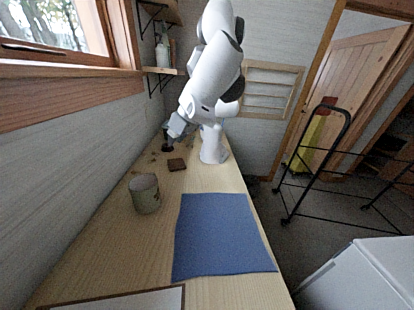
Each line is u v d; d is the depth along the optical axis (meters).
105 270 0.355
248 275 0.374
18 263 0.284
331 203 1.867
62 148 0.368
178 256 0.393
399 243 0.425
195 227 0.473
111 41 0.646
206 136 0.765
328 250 1.320
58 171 0.359
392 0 1.139
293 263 1.195
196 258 0.394
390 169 2.412
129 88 0.673
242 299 0.332
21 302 0.291
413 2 1.159
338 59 1.984
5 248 0.264
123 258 0.380
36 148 0.309
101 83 0.482
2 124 0.243
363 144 1.955
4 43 0.302
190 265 0.377
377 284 0.370
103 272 0.351
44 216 0.330
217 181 0.698
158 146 0.957
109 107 0.554
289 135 1.735
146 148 0.917
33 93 0.286
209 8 0.429
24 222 0.292
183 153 0.907
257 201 1.771
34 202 0.309
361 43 1.715
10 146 0.266
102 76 0.449
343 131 0.929
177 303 0.312
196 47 0.324
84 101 0.413
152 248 0.408
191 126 0.368
